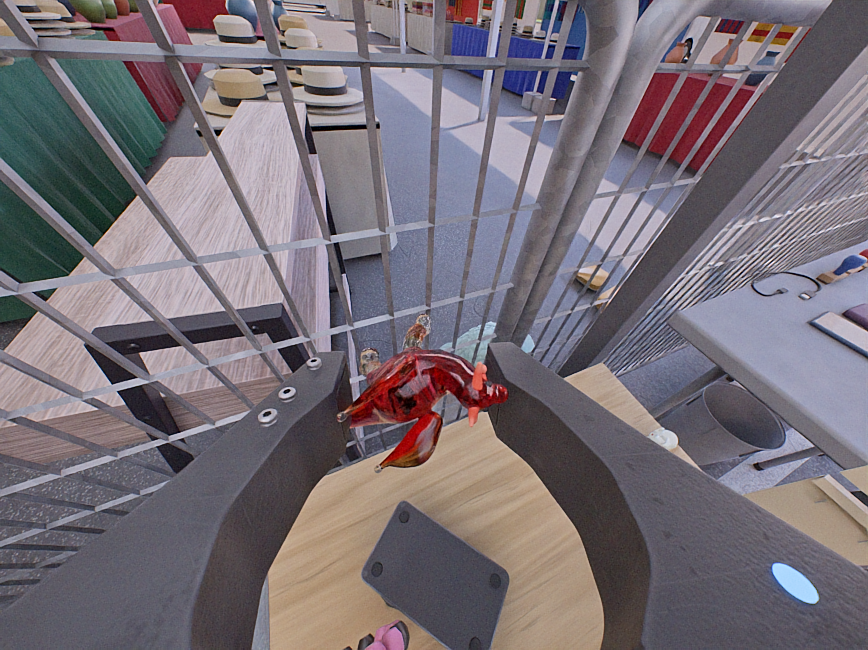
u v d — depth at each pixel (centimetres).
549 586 28.2
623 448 6.2
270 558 6.2
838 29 21.2
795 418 44.9
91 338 23.0
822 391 46.1
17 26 12.3
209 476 5.5
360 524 30.4
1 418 24.7
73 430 41.4
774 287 64.0
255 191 52.2
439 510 31.7
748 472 109.8
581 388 43.3
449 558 26.2
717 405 111.1
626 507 5.2
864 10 20.1
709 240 33.8
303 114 85.7
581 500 6.7
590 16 20.7
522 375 8.4
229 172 18.7
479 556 26.5
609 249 44.7
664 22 22.1
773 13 25.3
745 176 27.5
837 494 19.1
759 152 26.3
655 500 5.2
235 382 43.5
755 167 26.7
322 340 55.0
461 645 22.9
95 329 30.2
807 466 113.0
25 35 12.5
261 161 60.9
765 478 108.8
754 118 26.0
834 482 19.3
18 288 18.9
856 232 104.8
